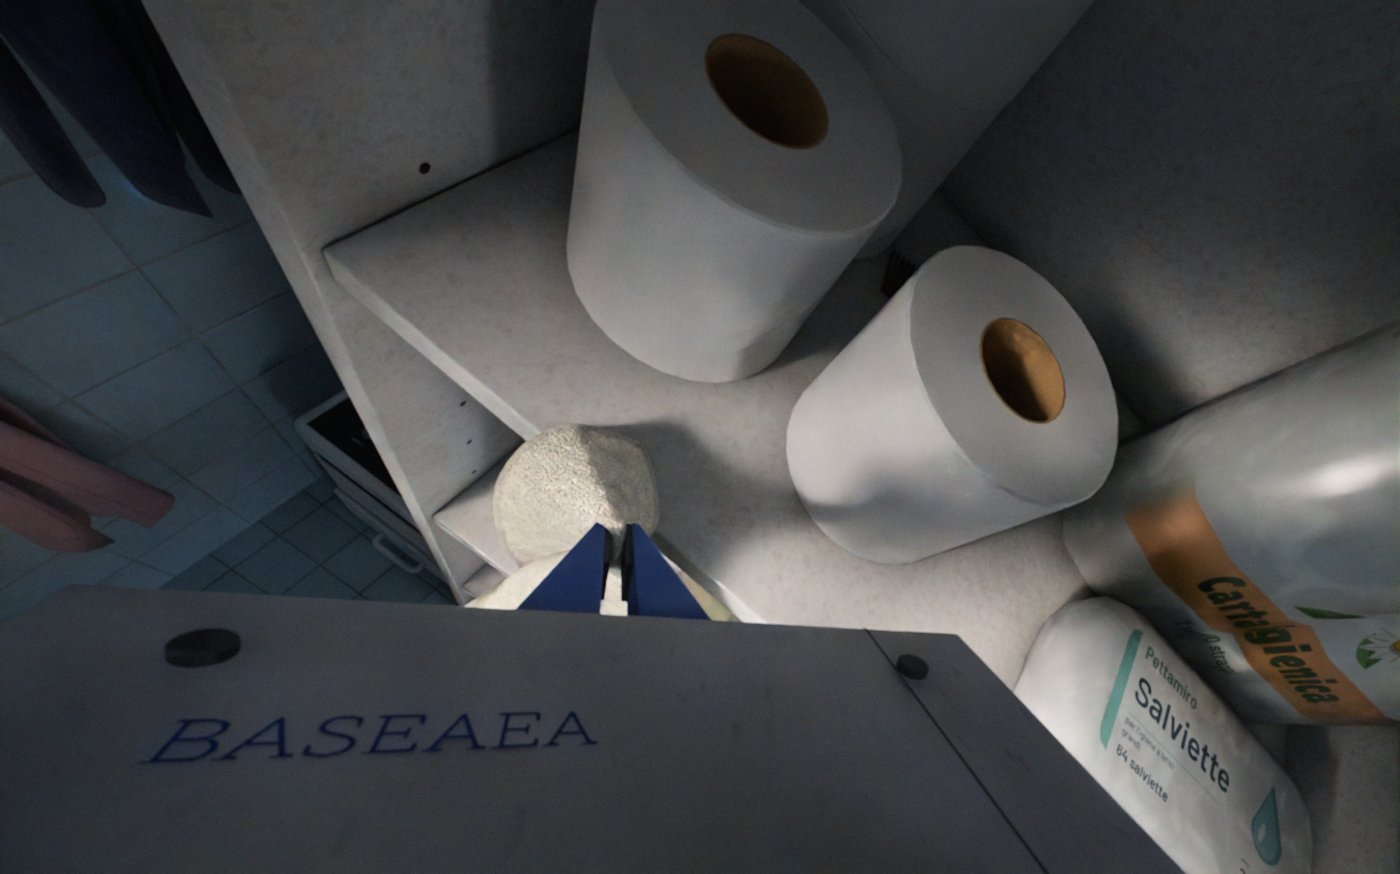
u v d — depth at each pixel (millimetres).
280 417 1053
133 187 611
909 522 222
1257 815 281
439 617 85
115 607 70
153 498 800
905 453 196
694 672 88
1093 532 311
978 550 305
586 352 230
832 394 226
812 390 252
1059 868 70
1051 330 222
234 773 55
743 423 256
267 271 812
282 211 175
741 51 187
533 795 61
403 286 204
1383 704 282
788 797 69
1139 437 319
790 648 102
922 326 186
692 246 179
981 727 94
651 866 57
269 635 72
